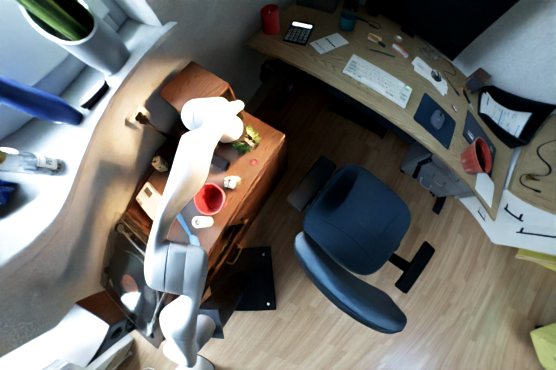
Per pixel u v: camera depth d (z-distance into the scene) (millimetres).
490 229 1268
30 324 561
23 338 579
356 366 1371
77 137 414
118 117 562
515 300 1368
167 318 374
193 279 319
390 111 843
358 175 1081
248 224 1261
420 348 1354
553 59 709
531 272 1395
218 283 1466
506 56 729
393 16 721
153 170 841
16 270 398
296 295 1461
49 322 604
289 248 1498
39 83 405
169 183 365
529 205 792
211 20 640
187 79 614
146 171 889
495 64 760
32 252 395
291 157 1565
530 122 803
